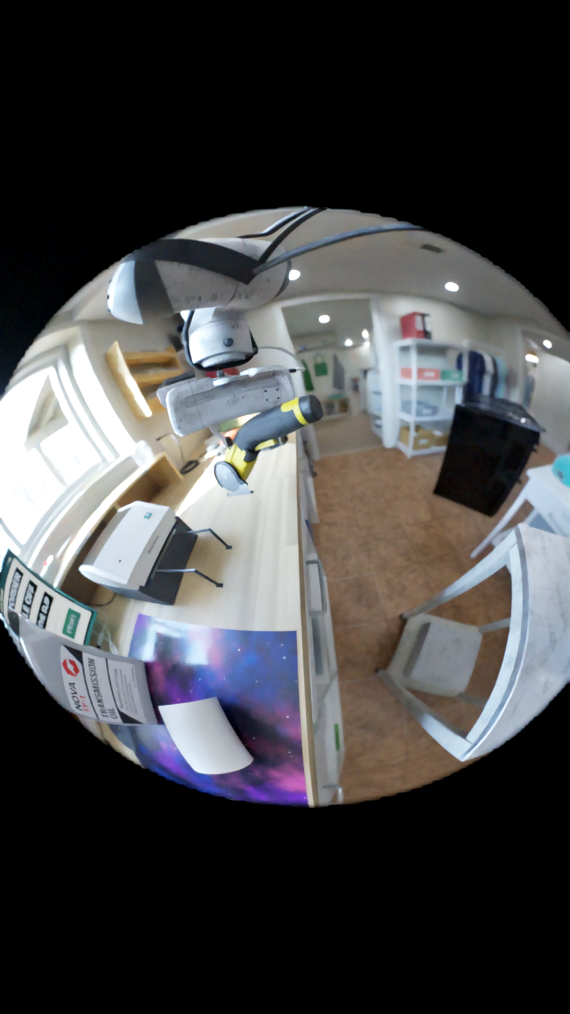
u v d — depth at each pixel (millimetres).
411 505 1388
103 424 463
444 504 1296
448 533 1096
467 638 413
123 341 362
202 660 173
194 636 204
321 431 3169
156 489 678
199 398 189
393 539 1201
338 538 1331
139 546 224
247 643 191
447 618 704
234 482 315
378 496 1564
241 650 184
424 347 1185
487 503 992
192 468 741
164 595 238
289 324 1747
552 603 68
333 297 888
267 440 247
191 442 1028
